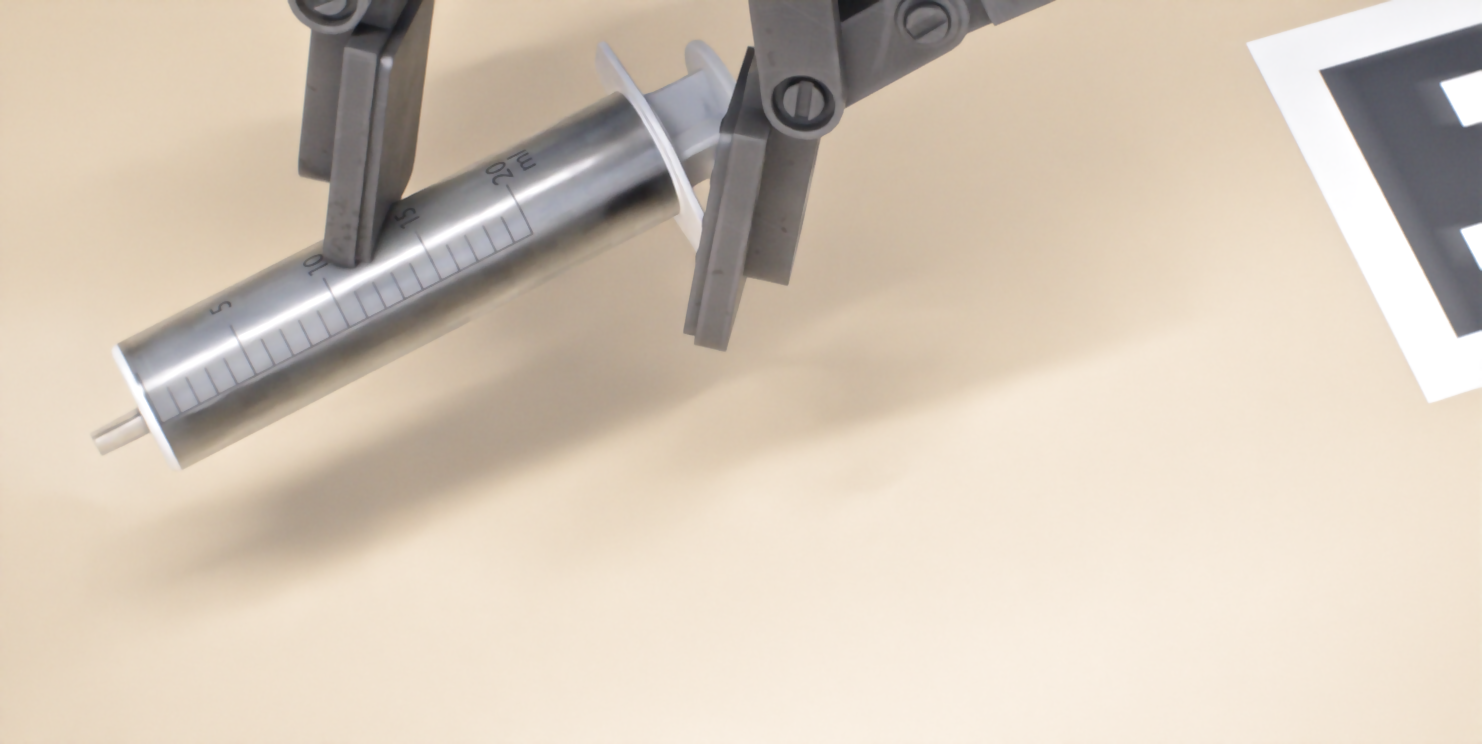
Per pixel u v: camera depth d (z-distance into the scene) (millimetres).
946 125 572
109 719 514
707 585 524
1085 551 526
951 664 515
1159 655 515
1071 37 582
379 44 453
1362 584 521
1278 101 573
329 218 468
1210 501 530
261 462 539
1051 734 508
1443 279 552
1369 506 529
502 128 575
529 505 533
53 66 585
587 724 512
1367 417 538
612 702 513
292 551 530
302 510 534
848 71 450
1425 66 576
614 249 560
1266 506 529
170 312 556
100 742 512
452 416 543
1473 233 557
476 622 522
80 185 571
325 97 466
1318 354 545
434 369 548
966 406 541
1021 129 572
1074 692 512
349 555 529
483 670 517
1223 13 584
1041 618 519
